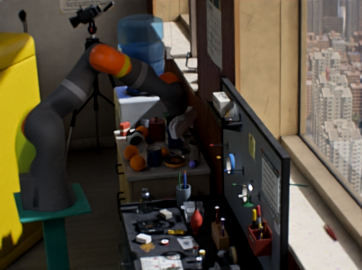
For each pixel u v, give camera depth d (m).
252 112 2.996
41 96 6.450
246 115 3.053
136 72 3.770
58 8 6.237
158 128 4.411
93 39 5.844
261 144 2.863
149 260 3.113
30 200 3.701
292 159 3.391
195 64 4.876
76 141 6.613
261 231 2.788
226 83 3.350
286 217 2.651
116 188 5.894
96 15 5.779
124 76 3.742
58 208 3.690
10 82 4.695
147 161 4.050
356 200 2.897
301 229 2.823
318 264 2.587
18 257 4.948
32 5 6.193
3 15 6.180
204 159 4.180
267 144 2.778
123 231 3.481
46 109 3.663
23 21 5.737
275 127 3.536
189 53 4.671
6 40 4.715
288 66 3.449
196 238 3.276
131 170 4.075
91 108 6.555
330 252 2.658
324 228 2.822
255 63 3.421
